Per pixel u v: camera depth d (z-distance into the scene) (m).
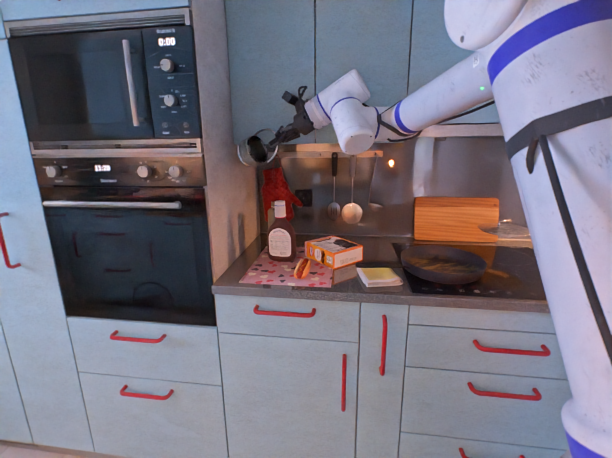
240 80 1.174
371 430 1.126
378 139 0.947
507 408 1.029
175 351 1.167
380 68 1.097
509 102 0.354
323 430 1.156
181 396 1.214
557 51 0.311
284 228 1.205
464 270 1.132
